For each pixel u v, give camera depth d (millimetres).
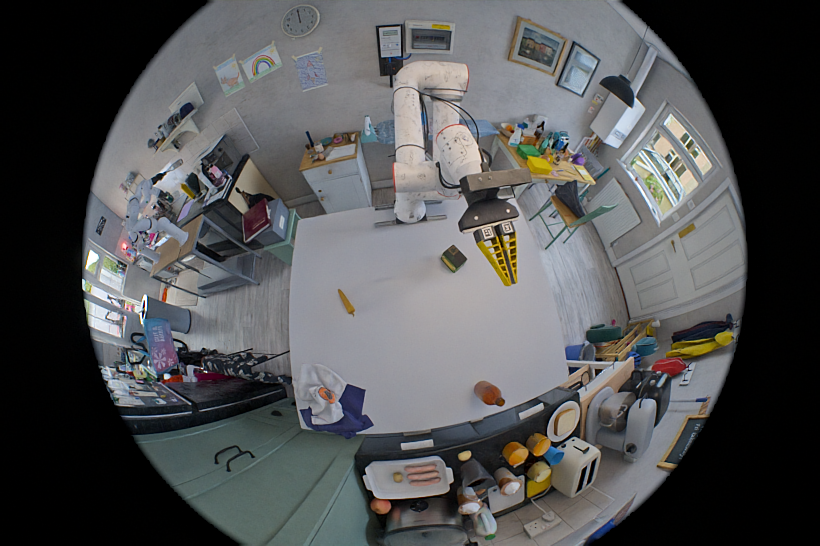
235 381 979
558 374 592
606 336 1142
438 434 597
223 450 208
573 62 623
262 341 1390
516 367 621
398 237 834
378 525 258
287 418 733
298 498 176
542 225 1909
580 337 1411
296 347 642
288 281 1632
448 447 473
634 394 327
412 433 629
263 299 1551
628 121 771
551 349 639
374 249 812
